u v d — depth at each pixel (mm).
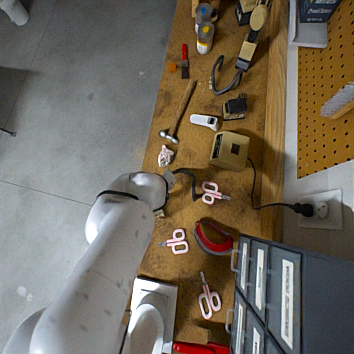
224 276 550
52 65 2083
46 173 1737
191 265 568
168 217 613
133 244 196
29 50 2190
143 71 1909
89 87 1940
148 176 302
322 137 356
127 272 174
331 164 322
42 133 1860
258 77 708
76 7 2286
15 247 1588
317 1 361
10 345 172
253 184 604
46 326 118
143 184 294
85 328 122
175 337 525
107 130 1779
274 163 530
